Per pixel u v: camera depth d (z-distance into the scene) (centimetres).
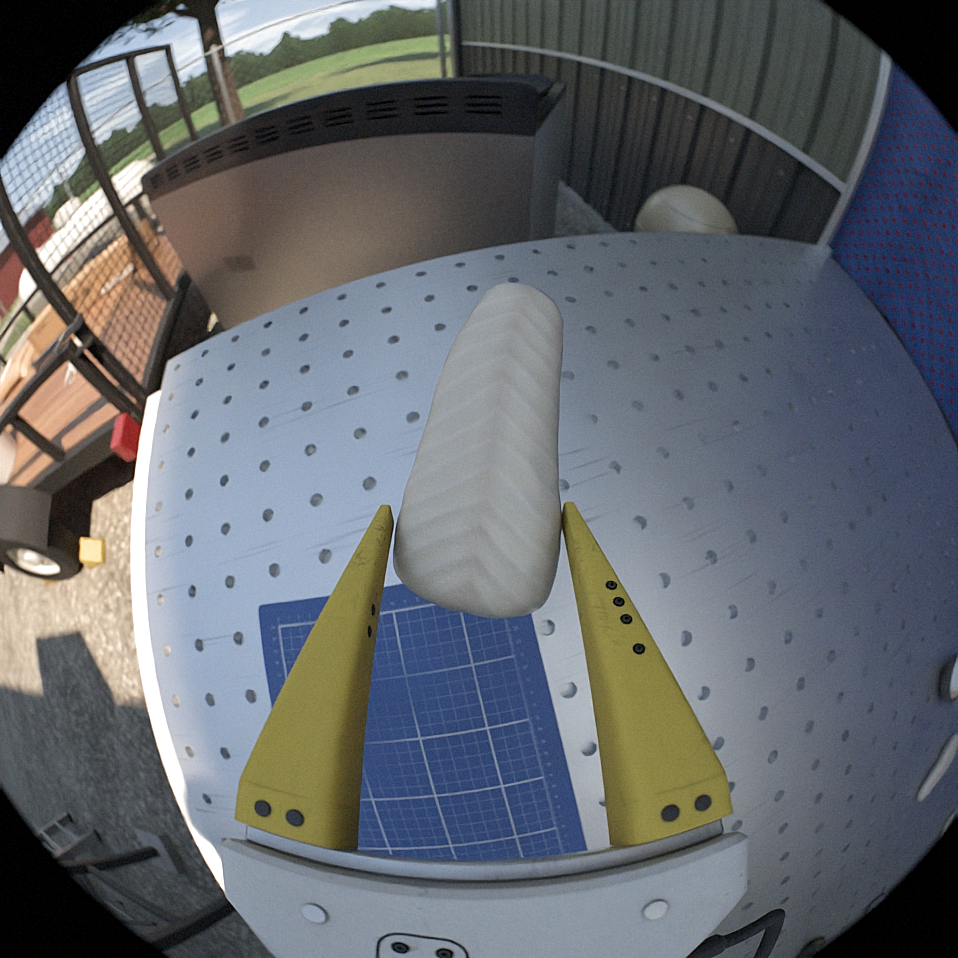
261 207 68.6
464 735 24.5
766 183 74.8
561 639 27.6
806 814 17.4
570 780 22.7
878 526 29.5
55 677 80.3
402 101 44.7
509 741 24.3
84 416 83.2
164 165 50.8
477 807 22.0
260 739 7.0
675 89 78.9
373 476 33.4
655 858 5.2
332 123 48.8
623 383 36.9
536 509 13.8
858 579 27.4
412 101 44.6
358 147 54.4
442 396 14.5
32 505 71.0
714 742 24.0
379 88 41.9
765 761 21.5
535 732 24.5
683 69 69.7
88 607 99.0
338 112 46.5
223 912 30.7
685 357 38.5
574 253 45.9
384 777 22.9
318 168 59.0
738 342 39.7
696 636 27.1
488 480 13.8
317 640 9.7
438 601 13.5
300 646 27.2
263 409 36.8
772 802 19.3
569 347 38.8
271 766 6.5
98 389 66.9
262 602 28.8
